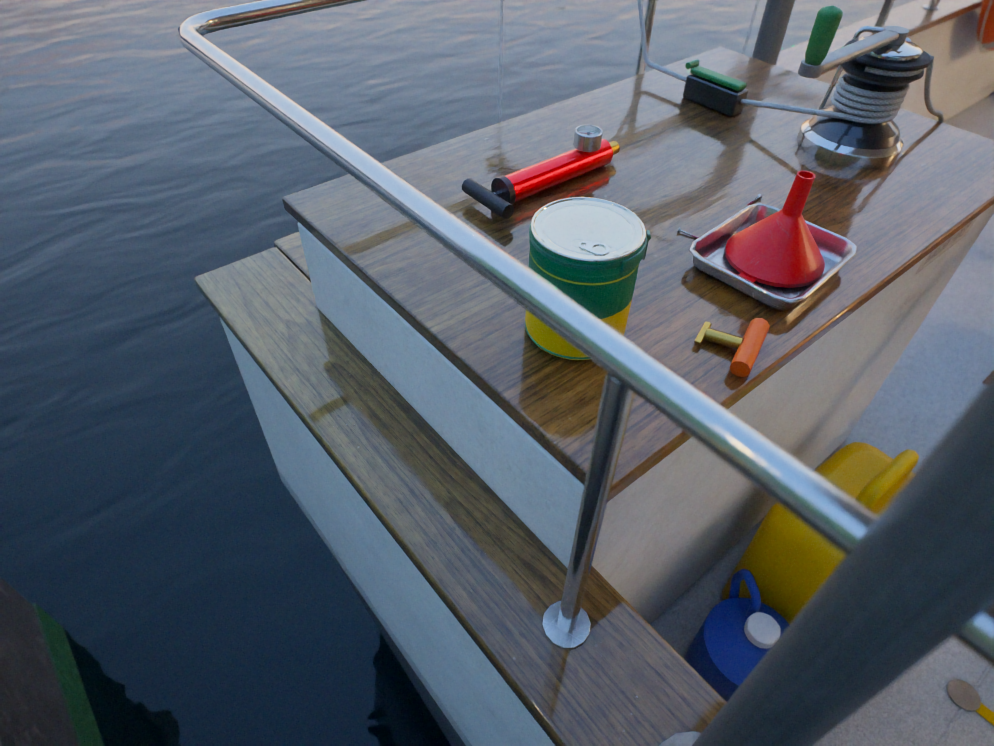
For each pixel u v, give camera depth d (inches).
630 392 17.49
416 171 42.69
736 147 45.93
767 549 47.16
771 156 45.03
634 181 42.22
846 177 43.06
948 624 11.44
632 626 29.16
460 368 30.47
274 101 27.66
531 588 30.36
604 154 42.21
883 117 42.95
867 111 42.67
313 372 40.25
